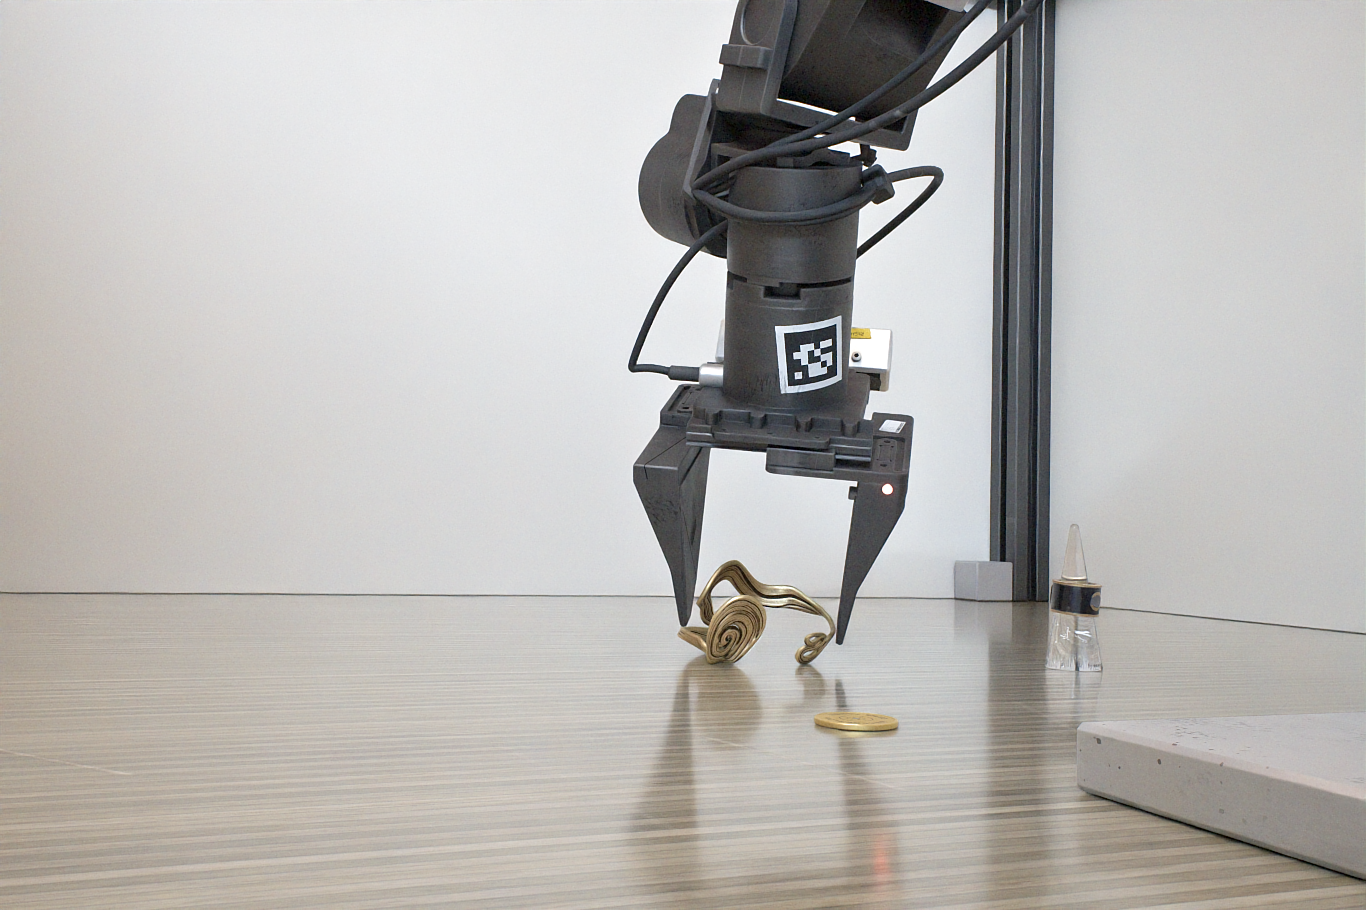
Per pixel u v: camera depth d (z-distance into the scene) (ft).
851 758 1.001
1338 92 2.813
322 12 3.078
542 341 3.251
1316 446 2.818
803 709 1.272
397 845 0.693
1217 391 3.101
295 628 2.054
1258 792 0.741
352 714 1.157
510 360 3.215
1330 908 0.627
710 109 1.761
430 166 3.161
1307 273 2.865
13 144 2.804
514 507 3.200
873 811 0.811
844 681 1.525
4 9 2.812
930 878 0.657
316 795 0.813
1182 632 2.558
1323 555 2.786
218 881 0.616
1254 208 3.021
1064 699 1.416
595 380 3.301
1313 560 2.810
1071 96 3.696
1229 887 0.658
